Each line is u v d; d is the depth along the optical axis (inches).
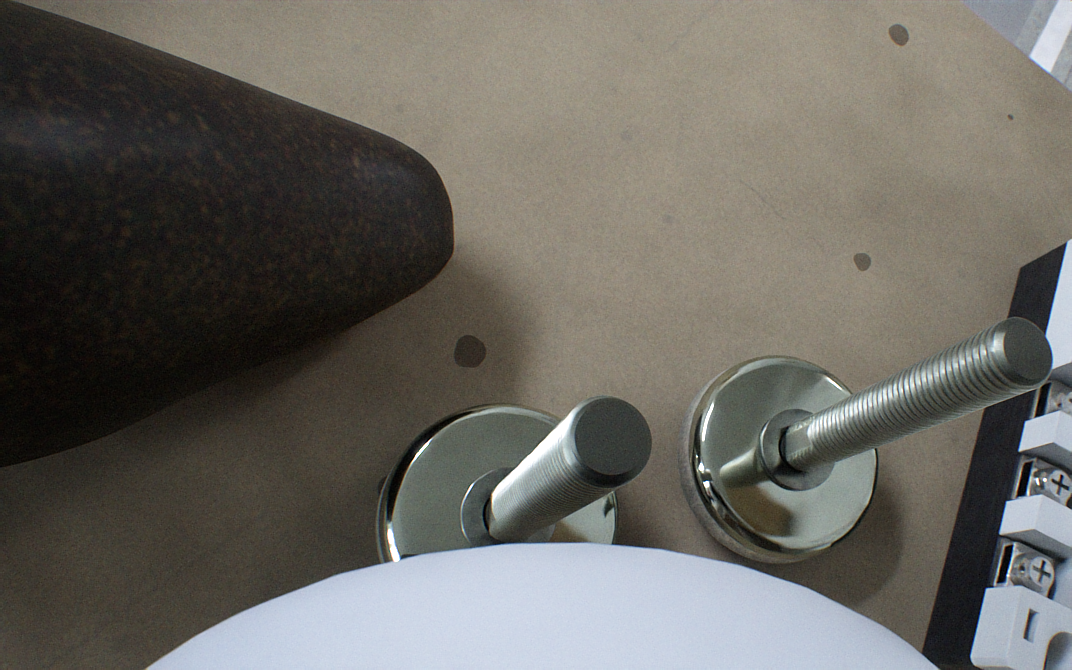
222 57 6.85
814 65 8.90
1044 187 9.60
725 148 8.27
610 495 6.38
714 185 8.12
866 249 8.54
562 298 7.32
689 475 6.83
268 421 6.30
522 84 7.70
